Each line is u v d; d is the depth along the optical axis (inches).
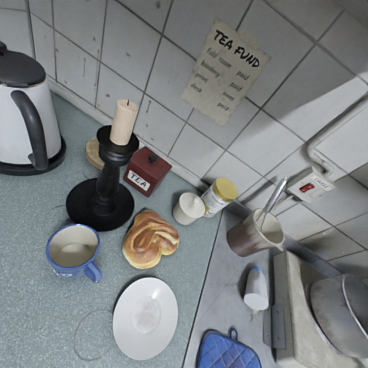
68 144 20.90
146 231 17.05
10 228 14.00
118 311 13.67
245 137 20.45
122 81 21.14
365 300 20.30
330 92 15.60
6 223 14.06
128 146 12.31
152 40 17.58
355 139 17.11
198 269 19.36
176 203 23.31
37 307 12.22
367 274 27.22
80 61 21.31
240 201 26.55
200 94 19.09
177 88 19.58
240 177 23.98
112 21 17.69
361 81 14.57
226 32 15.36
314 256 27.77
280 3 13.40
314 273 23.58
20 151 15.10
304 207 23.59
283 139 19.25
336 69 14.60
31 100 13.12
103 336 12.90
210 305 17.72
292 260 23.04
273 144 19.91
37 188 16.59
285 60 15.27
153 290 15.79
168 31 16.70
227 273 20.75
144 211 19.13
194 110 20.46
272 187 23.32
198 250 20.74
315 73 15.16
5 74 11.62
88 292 13.94
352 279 20.38
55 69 23.02
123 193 20.28
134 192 21.28
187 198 20.83
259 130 19.48
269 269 24.16
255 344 17.55
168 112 21.64
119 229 17.91
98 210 17.47
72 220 16.02
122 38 18.33
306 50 14.48
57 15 19.01
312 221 24.54
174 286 17.18
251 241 20.32
